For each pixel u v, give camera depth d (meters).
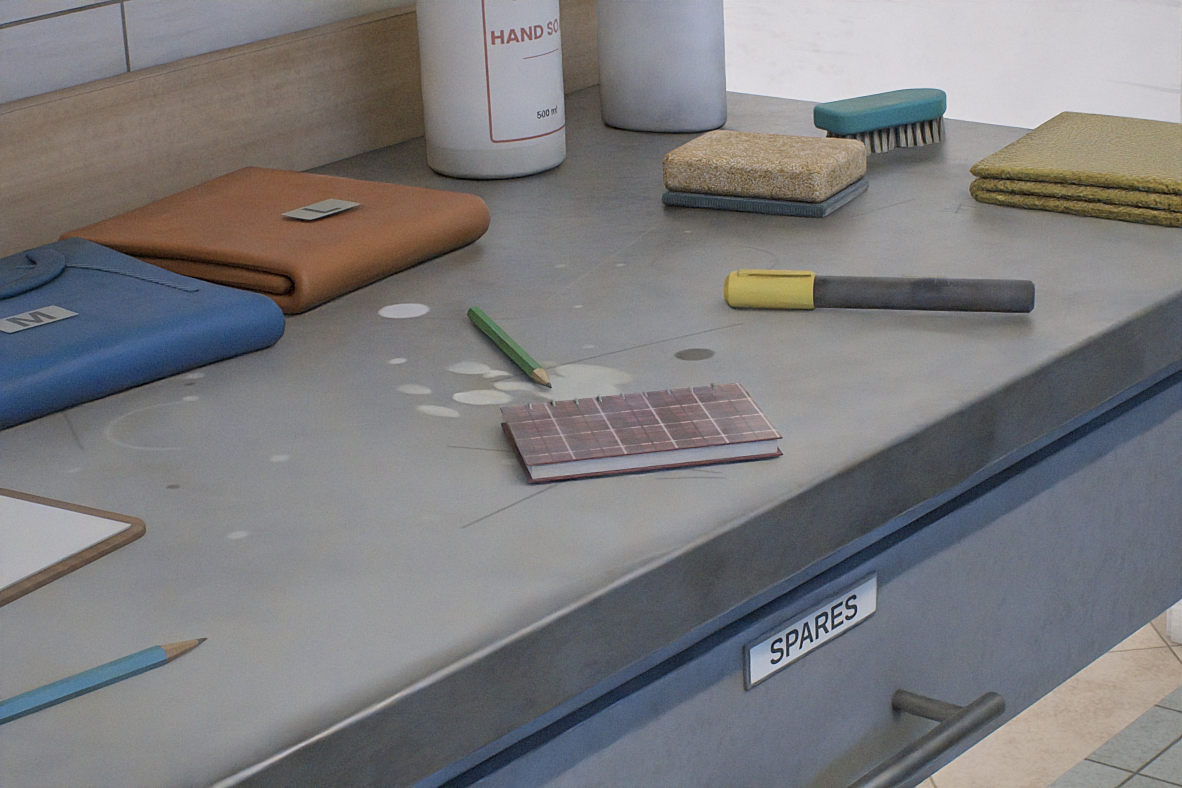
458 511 0.962
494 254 1.303
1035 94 3.114
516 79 1.431
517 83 1.432
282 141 1.477
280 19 1.489
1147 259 1.241
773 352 1.128
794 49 3.327
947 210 1.344
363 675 0.826
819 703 1.086
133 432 1.066
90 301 1.163
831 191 1.342
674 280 1.243
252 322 1.150
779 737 1.067
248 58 1.445
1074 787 2.543
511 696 0.856
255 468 1.017
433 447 1.031
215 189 1.354
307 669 0.833
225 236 1.256
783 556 0.968
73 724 0.800
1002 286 1.157
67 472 1.023
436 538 0.938
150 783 0.760
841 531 0.997
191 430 1.065
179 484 1.004
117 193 1.389
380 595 0.889
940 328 1.150
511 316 1.198
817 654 1.078
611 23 1.537
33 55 1.355
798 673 1.069
